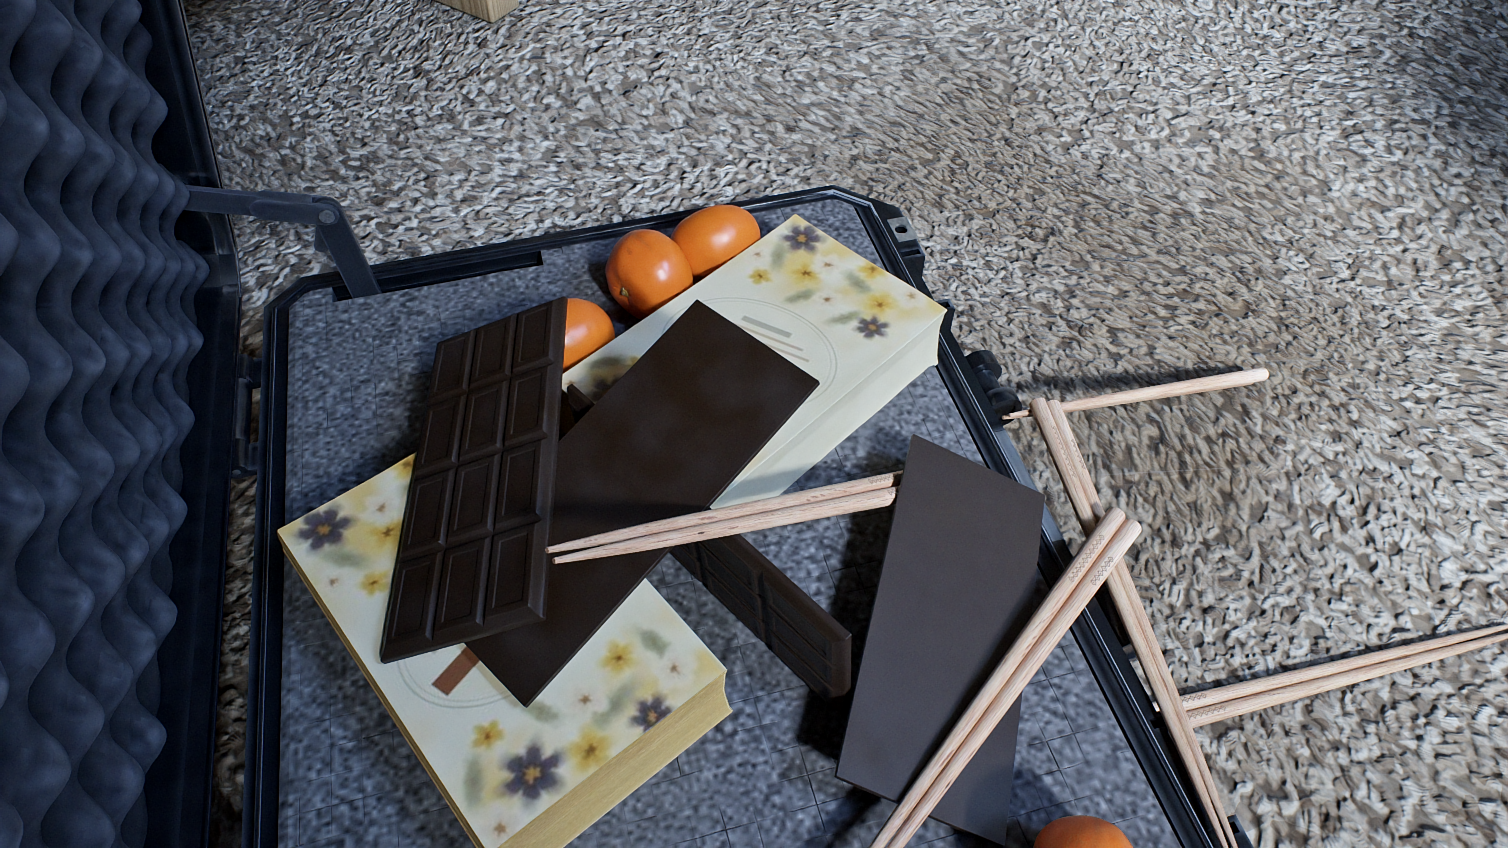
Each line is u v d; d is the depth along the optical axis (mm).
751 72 889
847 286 543
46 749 277
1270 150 819
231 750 512
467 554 410
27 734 275
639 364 445
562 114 850
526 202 779
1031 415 546
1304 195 784
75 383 334
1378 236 754
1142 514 601
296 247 747
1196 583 572
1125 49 911
